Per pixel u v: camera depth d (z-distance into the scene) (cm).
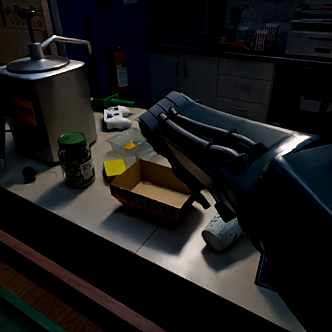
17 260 55.0
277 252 14.3
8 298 48.9
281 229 13.8
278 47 277.2
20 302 48.2
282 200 13.8
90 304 45.9
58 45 259.6
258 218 15.8
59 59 87.4
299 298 14.4
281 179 13.7
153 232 65.7
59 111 84.7
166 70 307.5
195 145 23.0
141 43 298.2
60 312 49.3
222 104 291.7
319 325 13.4
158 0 289.7
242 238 63.8
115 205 73.8
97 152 96.5
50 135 85.1
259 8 290.9
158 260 59.2
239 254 60.1
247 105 278.6
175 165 40.4
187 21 283.6
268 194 14.7
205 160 21.0
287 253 14.3
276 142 17.6
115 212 71.6
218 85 284.8
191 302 65.4
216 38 301.0
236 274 56.1
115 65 255.7
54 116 83.8
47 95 80.0
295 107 314.9
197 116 28.1
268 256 15.3
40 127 83.5
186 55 288.0
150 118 35.9
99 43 250.0
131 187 74.4
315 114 255.3
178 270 57.1
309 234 12.8
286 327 47.5
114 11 255.2
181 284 57.0
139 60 302.5
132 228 66.9
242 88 273.7
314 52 235.7
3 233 56.8
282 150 16.1
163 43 304.8
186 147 24.5
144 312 79.6
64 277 48.2
